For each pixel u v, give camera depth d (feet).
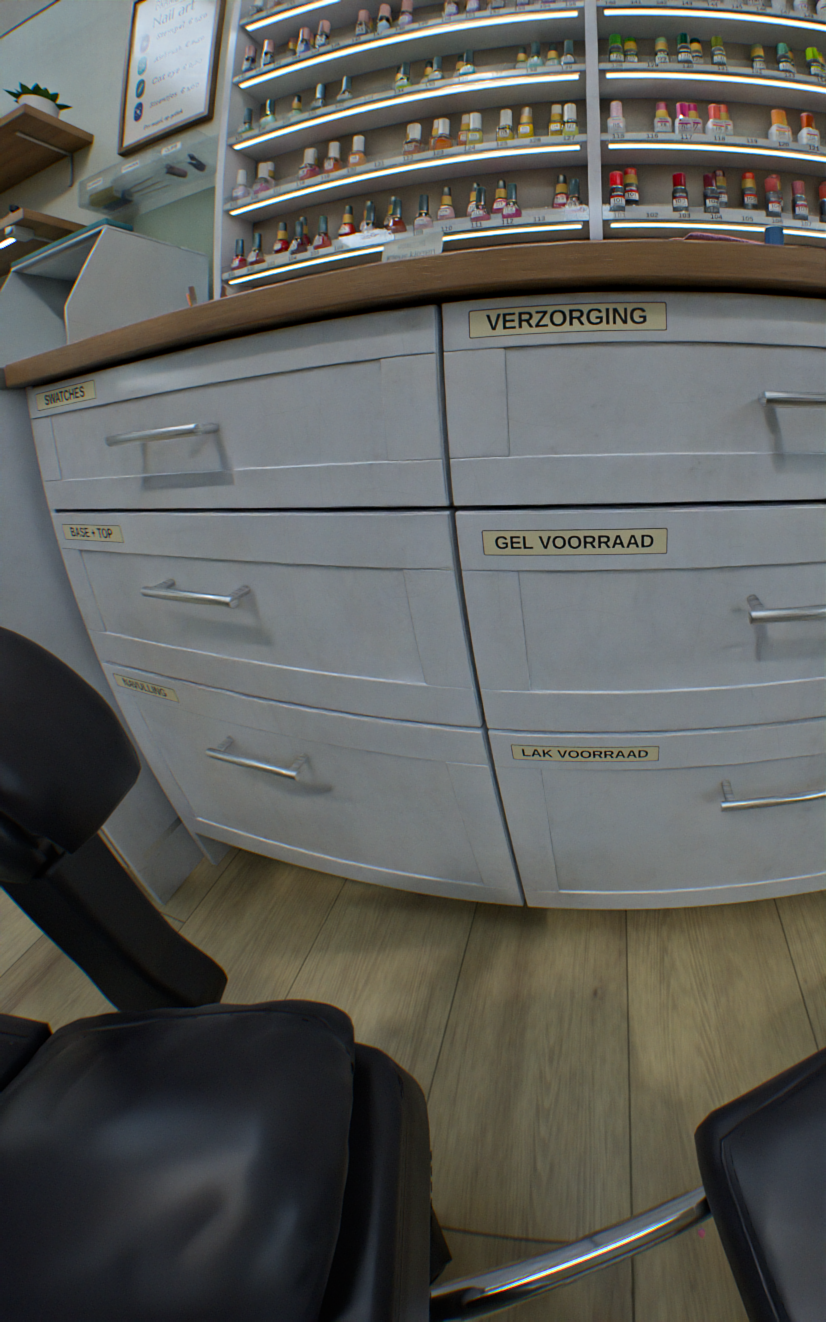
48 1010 0.798
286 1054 0.317
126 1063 0.247
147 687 1.373
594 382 1.072
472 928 1.671
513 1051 1.120
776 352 1.042
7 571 1.054
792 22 1.679
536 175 2.171
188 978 0.486
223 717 1.375
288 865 1.845
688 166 2.139
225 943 1.325
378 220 2.231
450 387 1.071
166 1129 0.198
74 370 1.030
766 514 1.126
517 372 1.070
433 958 1.490
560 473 1.115
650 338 1.036
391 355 1.054
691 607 1.200
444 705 1.291
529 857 1.470
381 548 1.174
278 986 1.210
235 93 1.789
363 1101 0.356
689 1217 0.330
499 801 1.416
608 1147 0.805
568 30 1.865
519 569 1.175
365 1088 0.374
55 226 1.937
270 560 1.197
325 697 1.311
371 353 1.053
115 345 0.987
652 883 1.514
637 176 2.163
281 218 2.213
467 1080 0.998
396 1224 0.235
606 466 1.108
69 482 1.165
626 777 1.355
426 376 1.066
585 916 1.770
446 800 1.415
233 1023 0.340
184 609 1.273
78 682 0.434
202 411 1.103
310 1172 0.214
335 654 1.276
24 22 1.703
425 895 1.827
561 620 1.218
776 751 1.311
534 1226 0.595
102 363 1.034
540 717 1.288
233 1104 0.242
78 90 1.922
